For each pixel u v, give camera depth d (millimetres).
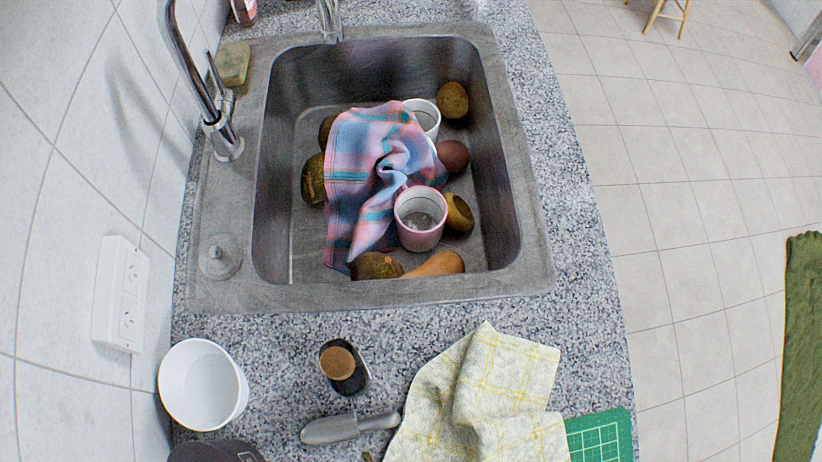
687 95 1919
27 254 260
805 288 1419
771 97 1991
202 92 518
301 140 865
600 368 516
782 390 1232
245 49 710
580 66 1955
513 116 680
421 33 763
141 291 422
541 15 2116
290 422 486
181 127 615
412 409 492
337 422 486
